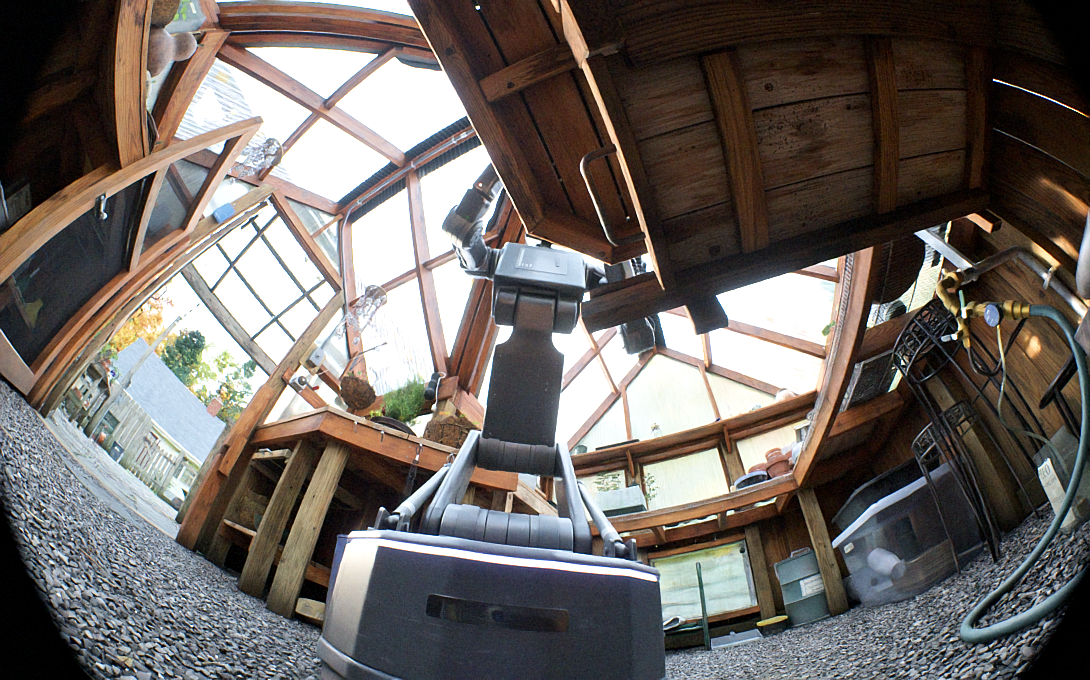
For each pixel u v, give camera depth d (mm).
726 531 1765
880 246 512
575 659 220
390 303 2259
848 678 182
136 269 689
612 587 295
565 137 530
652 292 408
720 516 1507
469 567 271
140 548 255
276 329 2945
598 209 360
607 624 260
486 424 897
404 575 264
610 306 422
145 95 287
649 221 338
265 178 1643
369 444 1063
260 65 900
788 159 310
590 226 604
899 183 292
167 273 976
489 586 260
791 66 238
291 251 2455
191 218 909
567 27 256
